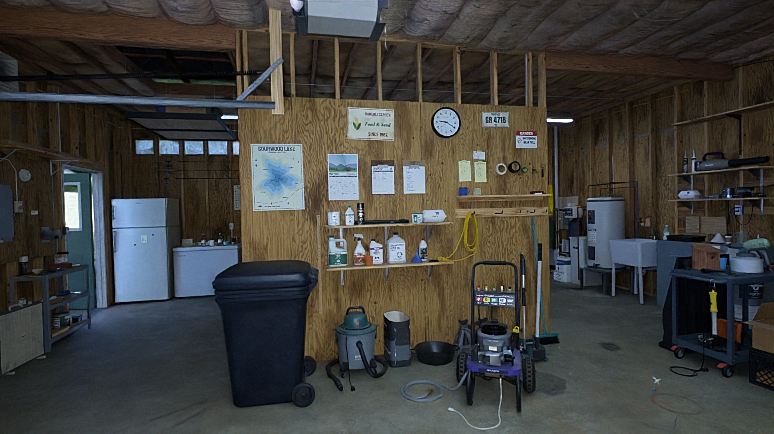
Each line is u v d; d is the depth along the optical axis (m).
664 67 4.401
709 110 4.936
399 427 2.469
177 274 6.252
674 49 4.144
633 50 4.068
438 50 4.225
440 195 3.816
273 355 2.739
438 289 3.824
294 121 3.500
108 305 5.874
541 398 2.797
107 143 5.977
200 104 2.935
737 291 3.818
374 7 1.658
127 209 5.987
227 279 2.627
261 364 2.731
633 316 4.759
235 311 2.666
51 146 4.737
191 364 3.573
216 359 3.680
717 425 2.410
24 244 4.120
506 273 3.985
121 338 4.369
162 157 6.876
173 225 6.467
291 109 3.493
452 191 3.843
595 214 6.054
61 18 3.104
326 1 1.612
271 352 2.735
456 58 3.854
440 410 2.664
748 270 3.226
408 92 5.716
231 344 2.685
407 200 3.743
